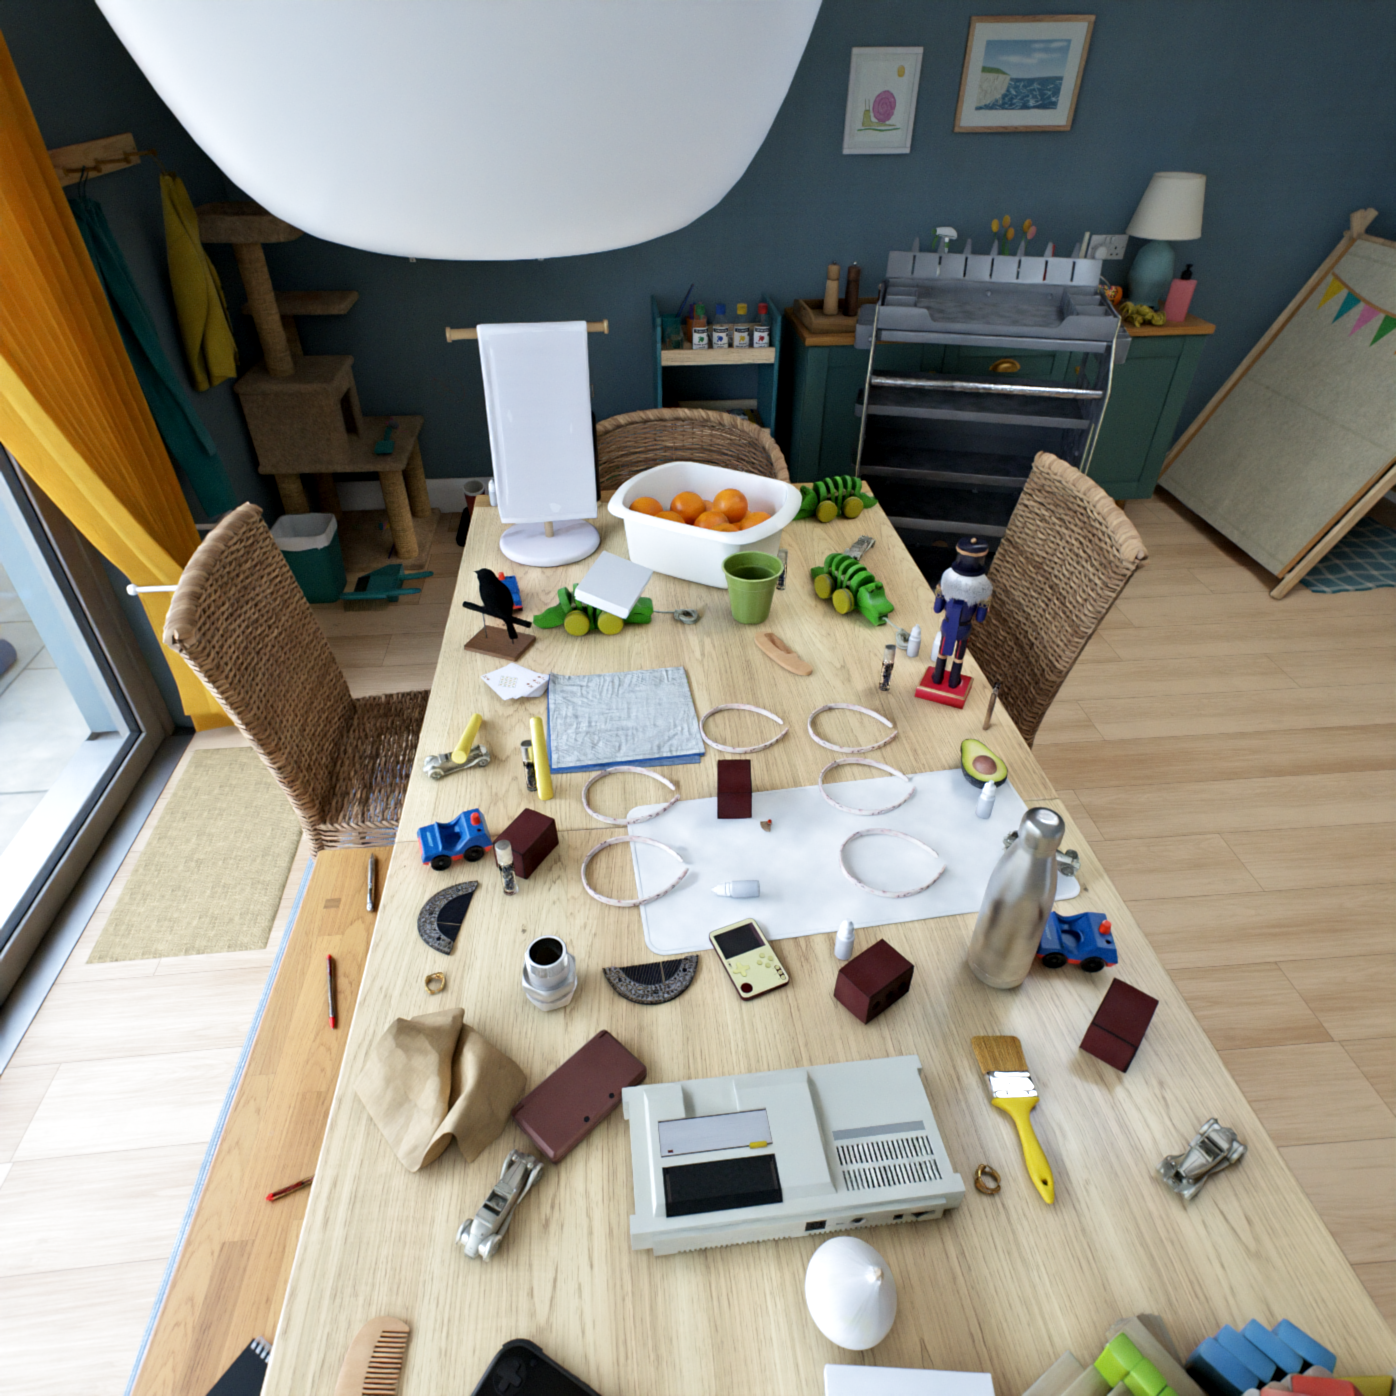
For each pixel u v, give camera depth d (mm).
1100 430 3429
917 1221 862
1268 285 3589
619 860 1231
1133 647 2988
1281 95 3198
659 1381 762
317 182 254
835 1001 1054
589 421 1830
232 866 2194
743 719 1484
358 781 1773
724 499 1879
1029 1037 1018
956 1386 739
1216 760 2528
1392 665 2906
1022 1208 872
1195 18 3037
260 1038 1328
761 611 1700
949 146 3186
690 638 1681
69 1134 1674
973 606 1407
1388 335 3147
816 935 1131
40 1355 1402
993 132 3174
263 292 2865
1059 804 1323
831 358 3157
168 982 1935
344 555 3419
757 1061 993
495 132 236
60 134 2141
